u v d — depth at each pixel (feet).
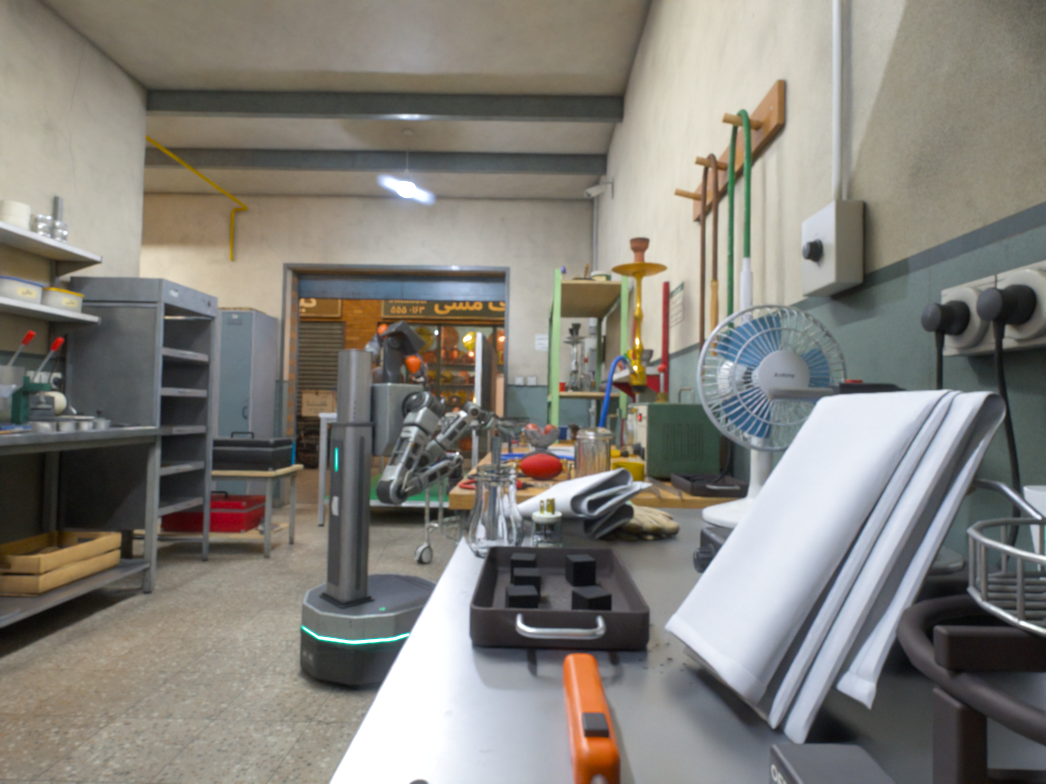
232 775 4.921
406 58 10.798
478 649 1.403
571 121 12.125
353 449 6.745
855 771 0.628
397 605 6.740
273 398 17.570
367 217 17.906
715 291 4.955
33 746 5.283
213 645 7.547
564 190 17.130
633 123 10.664
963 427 1.103
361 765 0.943
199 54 10.808
